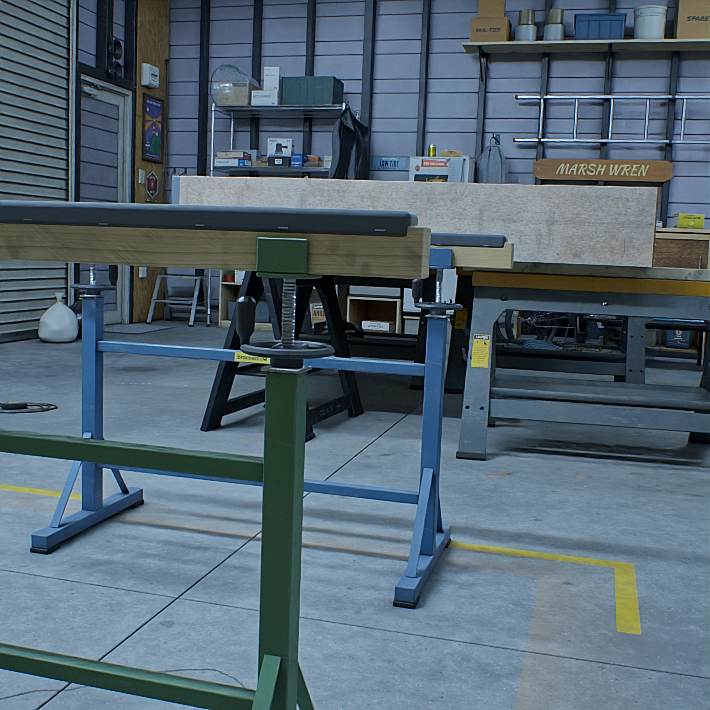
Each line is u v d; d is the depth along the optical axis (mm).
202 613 1781
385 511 2533
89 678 1147
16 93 6091
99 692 1450
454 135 7676
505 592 1957
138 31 7649
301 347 1037
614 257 3163
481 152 7550
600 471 3109
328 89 7411
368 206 3325
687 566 2167
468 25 7549
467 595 1932
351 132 7242
